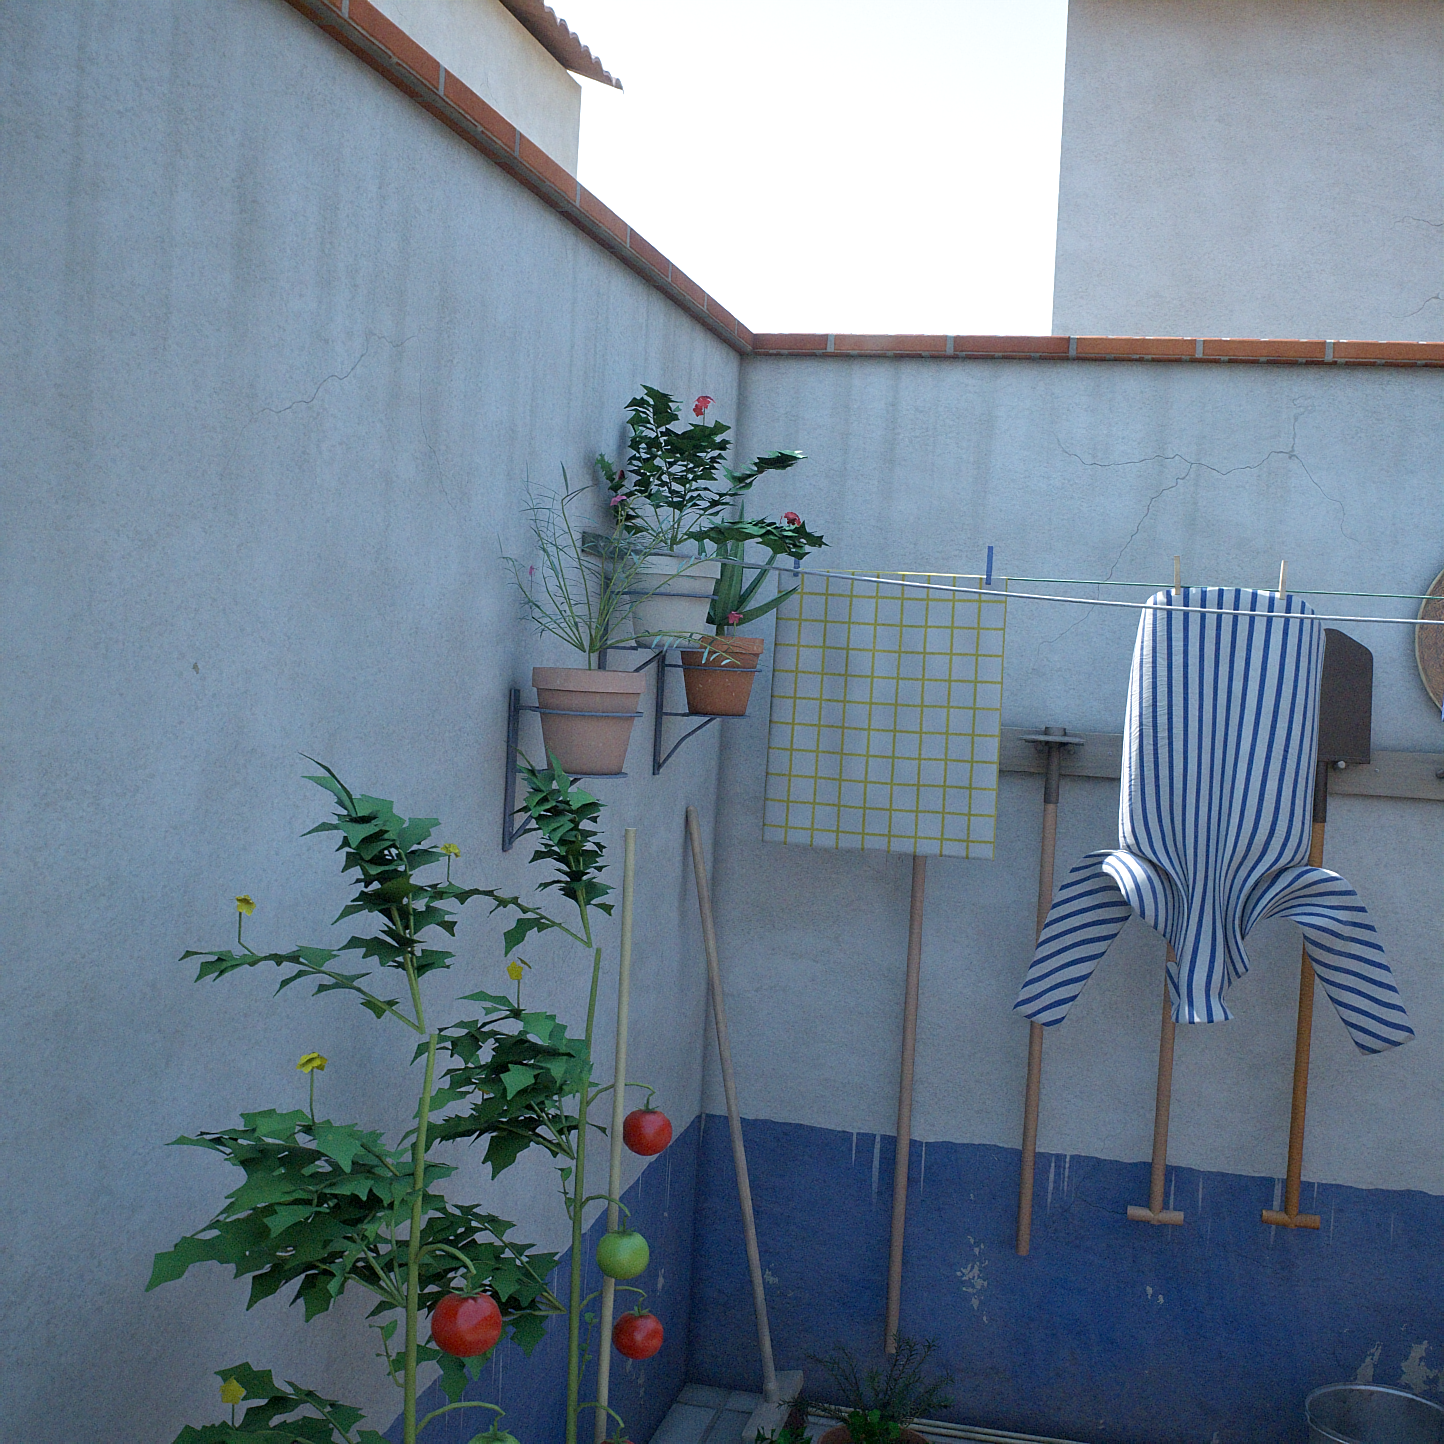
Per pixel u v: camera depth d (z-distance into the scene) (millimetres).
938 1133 3555
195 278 1545
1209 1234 3427
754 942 3641
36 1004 1378
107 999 1477
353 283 1853
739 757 3640
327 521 1829
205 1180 1657
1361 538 3330
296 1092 1835
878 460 3555
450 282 2108
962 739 3180
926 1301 3568
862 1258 3599
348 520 1878
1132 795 3086
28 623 1340
